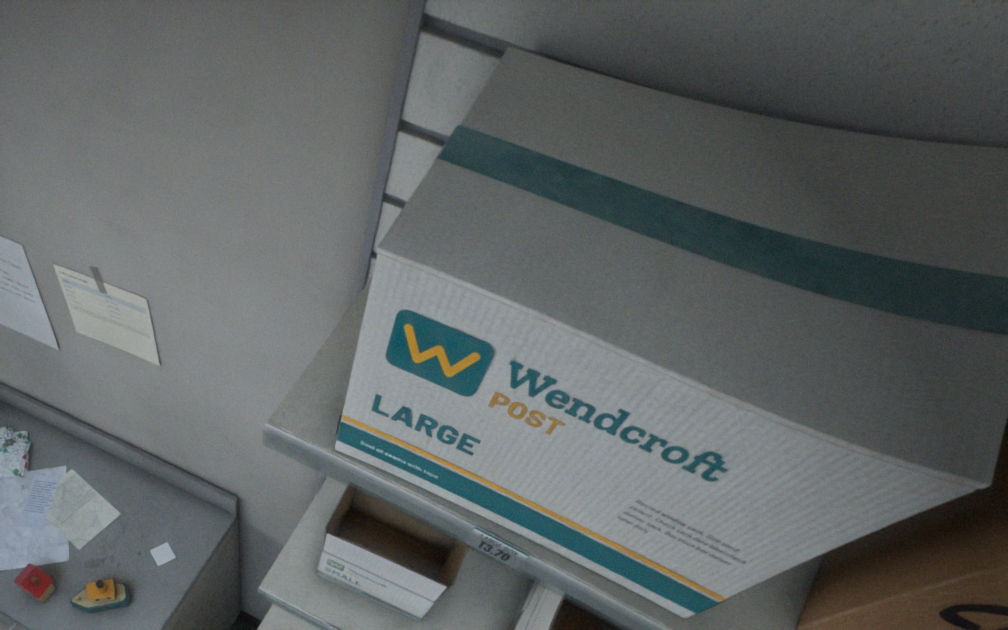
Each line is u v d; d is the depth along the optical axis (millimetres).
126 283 1006
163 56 633
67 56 690
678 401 369
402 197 621
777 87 428
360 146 613
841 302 375
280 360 992
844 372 356
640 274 380
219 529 1569
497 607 1048
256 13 556
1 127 832
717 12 415
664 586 530
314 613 1038
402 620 1037
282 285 844
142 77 665
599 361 374
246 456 1324
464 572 1069
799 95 427
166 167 756
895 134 426
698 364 356
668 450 403
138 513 1580
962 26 391
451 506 590
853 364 358
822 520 389
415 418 510
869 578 506
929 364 358
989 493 461
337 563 984
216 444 1343
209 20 582
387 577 943
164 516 1579
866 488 357
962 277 379
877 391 351
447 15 476
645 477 435
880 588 488
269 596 1064
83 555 1539
